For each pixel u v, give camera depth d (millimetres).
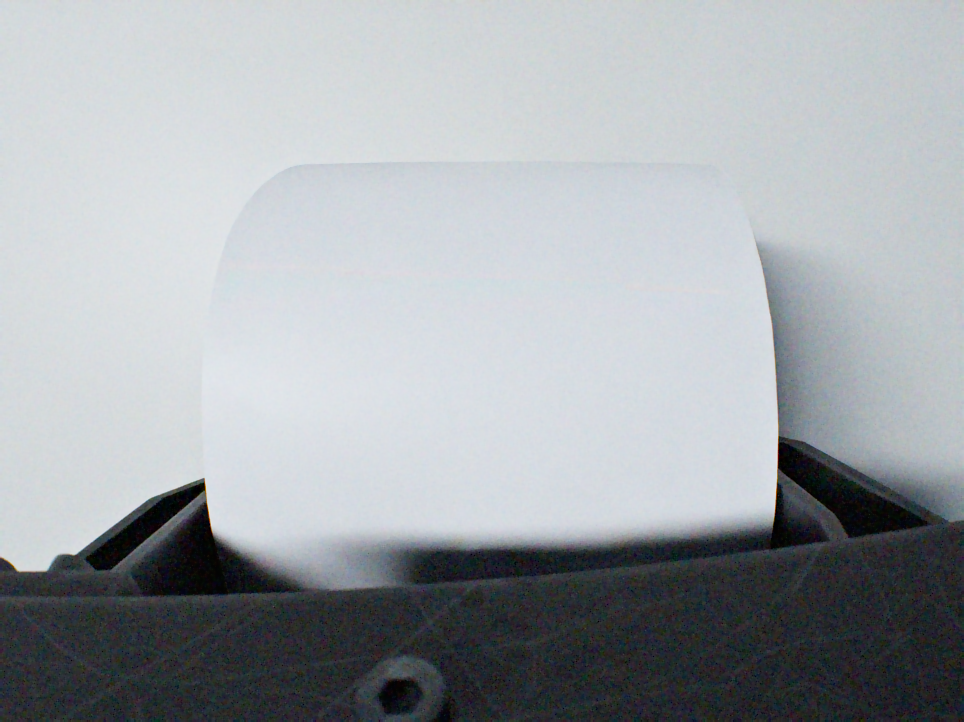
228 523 87
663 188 98
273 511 86
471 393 83
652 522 81
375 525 85
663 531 81
